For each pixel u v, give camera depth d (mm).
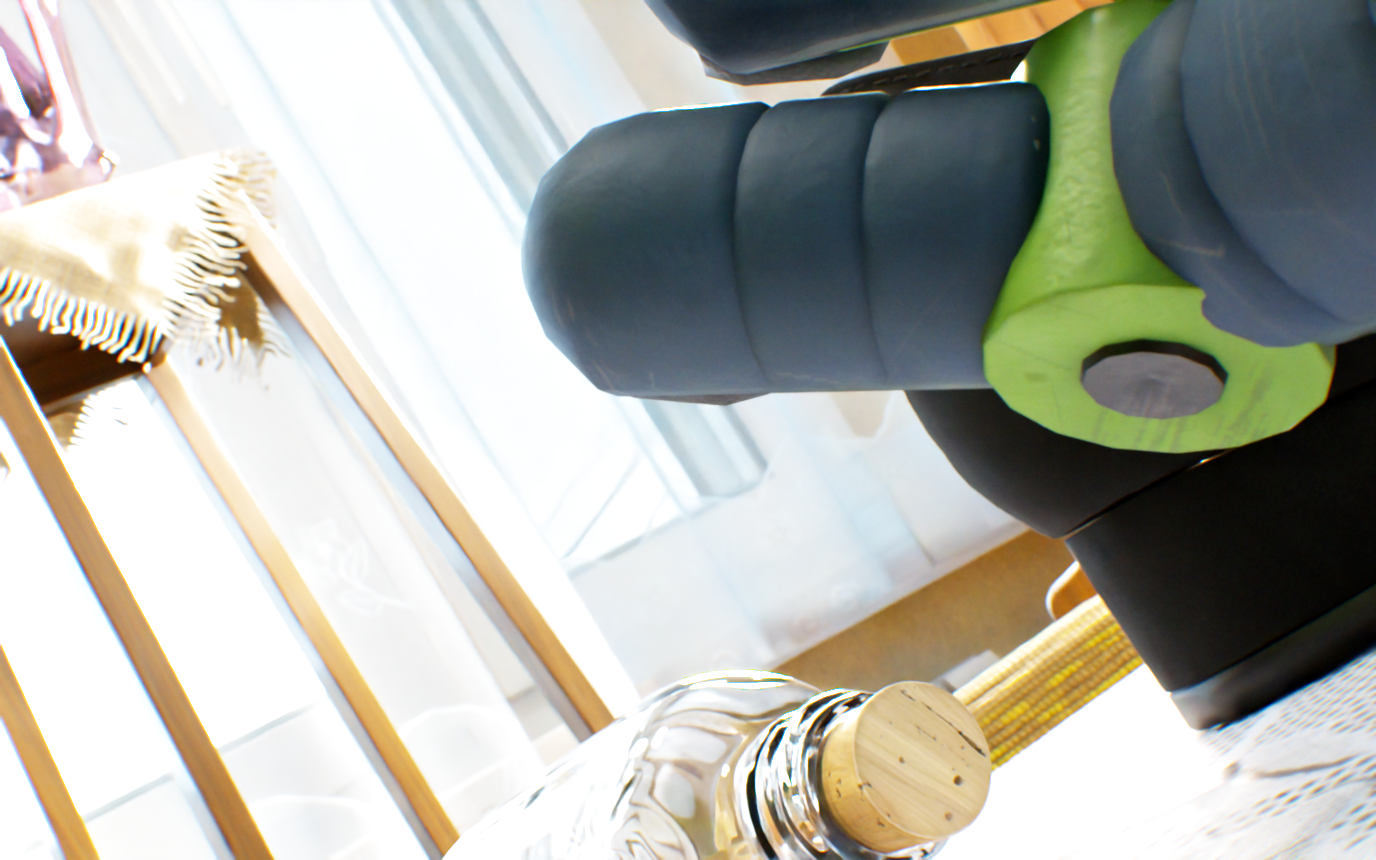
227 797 1106
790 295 91
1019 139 88
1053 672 532
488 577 1252
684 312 93
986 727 517
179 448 1445
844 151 90
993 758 511
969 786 195
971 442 266
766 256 91
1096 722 374
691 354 94
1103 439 94
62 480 1153
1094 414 92
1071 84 88
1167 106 80
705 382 97
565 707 1242
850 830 196
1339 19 73
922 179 88
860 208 90
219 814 1100
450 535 1256
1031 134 88
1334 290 79
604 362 97
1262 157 76
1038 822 281
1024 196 87
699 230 92
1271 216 77
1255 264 80
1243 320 82
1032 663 537
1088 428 93
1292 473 248
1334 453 246
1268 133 76
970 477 274
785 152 92
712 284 92
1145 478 254
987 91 91
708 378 96
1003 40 2225
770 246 91
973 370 91
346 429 1920
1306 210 76
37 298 1217
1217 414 90
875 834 194
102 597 1130
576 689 1242
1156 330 84
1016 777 380
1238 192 78
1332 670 260
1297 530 248
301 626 1424
